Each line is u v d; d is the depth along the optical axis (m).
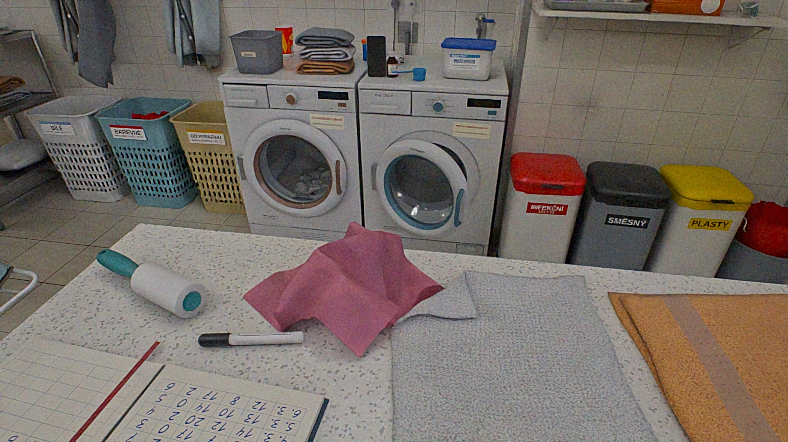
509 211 1.851
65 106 2.592
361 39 2.215
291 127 1.845
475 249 2.092
